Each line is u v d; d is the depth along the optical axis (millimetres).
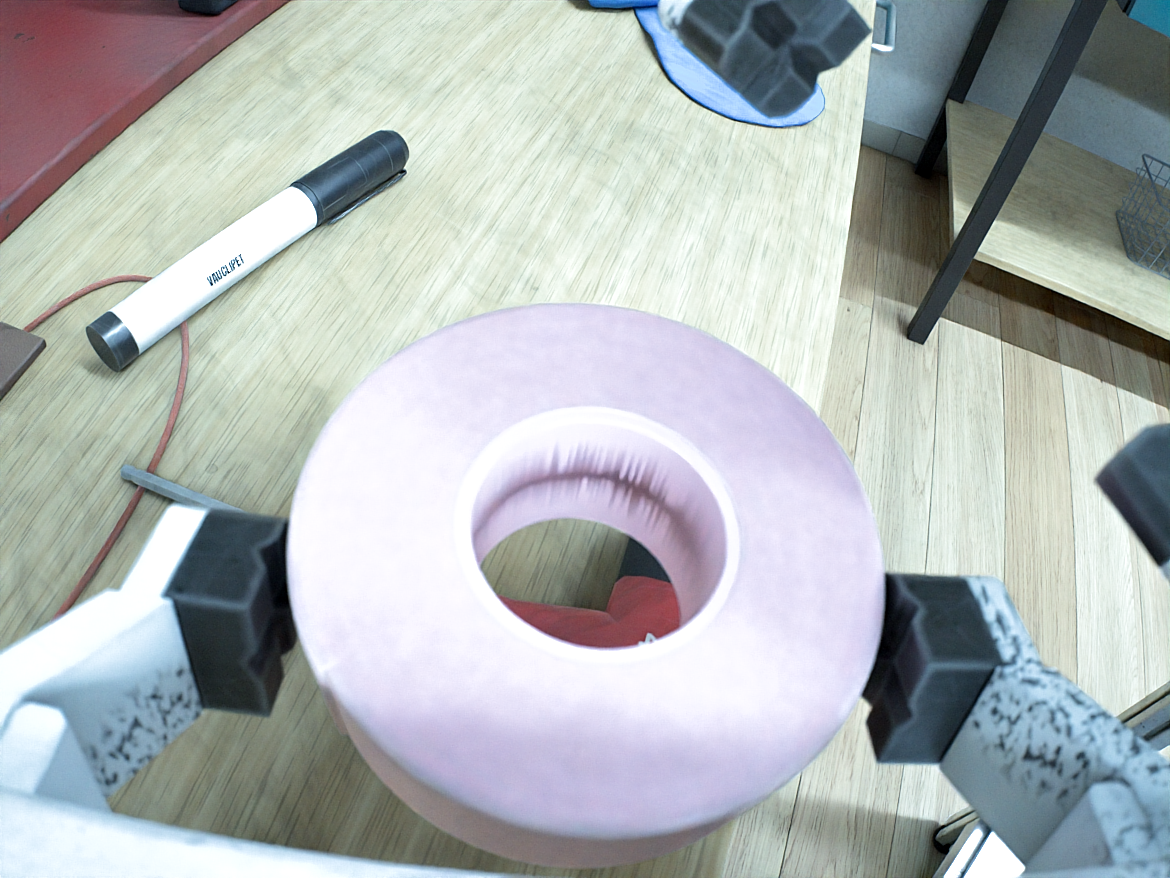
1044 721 82
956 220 1513
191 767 183
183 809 176
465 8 418
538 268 301
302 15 396
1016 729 85
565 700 86
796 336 300
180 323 258
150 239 285
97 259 275
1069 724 80
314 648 86
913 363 1580
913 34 1800
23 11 356
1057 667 1219
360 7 407
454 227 308
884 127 1991
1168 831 67
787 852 1007
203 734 188
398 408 104
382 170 306
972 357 1619
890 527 1338
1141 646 1261
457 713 84
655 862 187
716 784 83
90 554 210
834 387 1508
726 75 96
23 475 221
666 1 99
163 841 52
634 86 389
